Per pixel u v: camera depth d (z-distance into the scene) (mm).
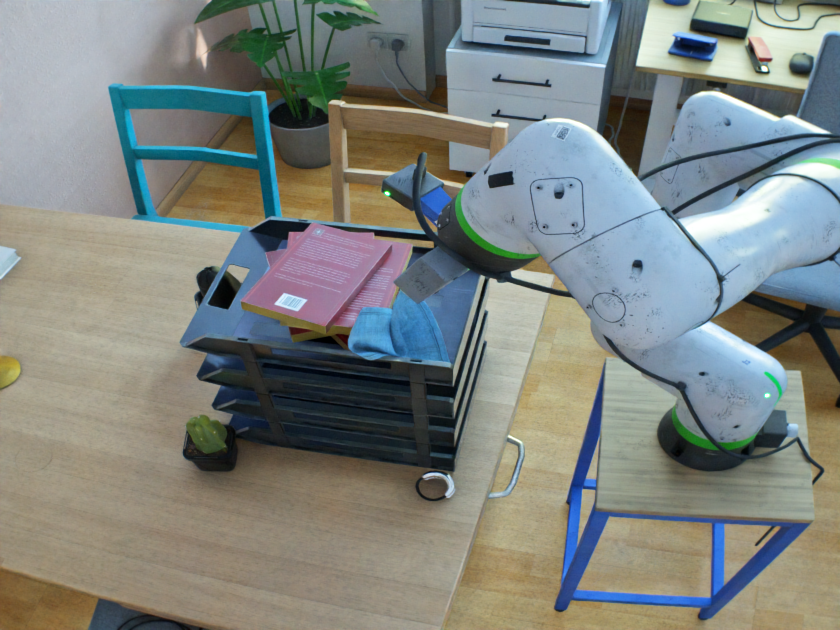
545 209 699
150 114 2605
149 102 1956
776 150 980
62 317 1586
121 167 2531
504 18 2342
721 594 1691
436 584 1209
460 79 2512
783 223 799
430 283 882
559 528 2036
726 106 1032
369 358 1084
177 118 2771
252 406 1284
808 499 1327
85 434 1405
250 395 1332
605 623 1862
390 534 1268
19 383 1482
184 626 1455
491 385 1447
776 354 2362
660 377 1235
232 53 3008
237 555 1250
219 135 3065
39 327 1571
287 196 2887
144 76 2510
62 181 2266
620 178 696
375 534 1268
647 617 1866
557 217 696
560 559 1979
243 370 1254
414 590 1204
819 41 2239
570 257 701
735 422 1249
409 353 1132
